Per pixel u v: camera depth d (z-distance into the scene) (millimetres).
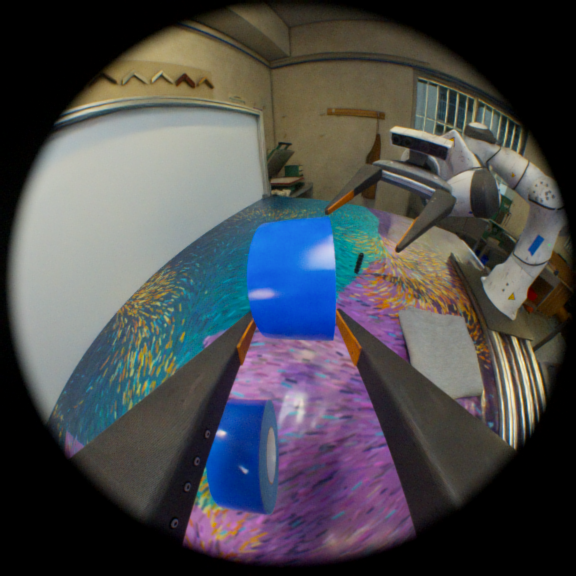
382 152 1378
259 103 1167
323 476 115
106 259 268
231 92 806
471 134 157
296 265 81
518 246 149
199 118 357
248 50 541
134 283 373
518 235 816
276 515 69
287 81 1048
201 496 77
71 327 169
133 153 231
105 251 260
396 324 284
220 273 422
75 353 171
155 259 436
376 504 65
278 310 87
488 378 144
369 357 58
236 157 631
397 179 170
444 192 122
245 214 753
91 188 166
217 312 327
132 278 364
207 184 548
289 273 82
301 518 65
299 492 98
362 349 65
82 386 137
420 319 276
